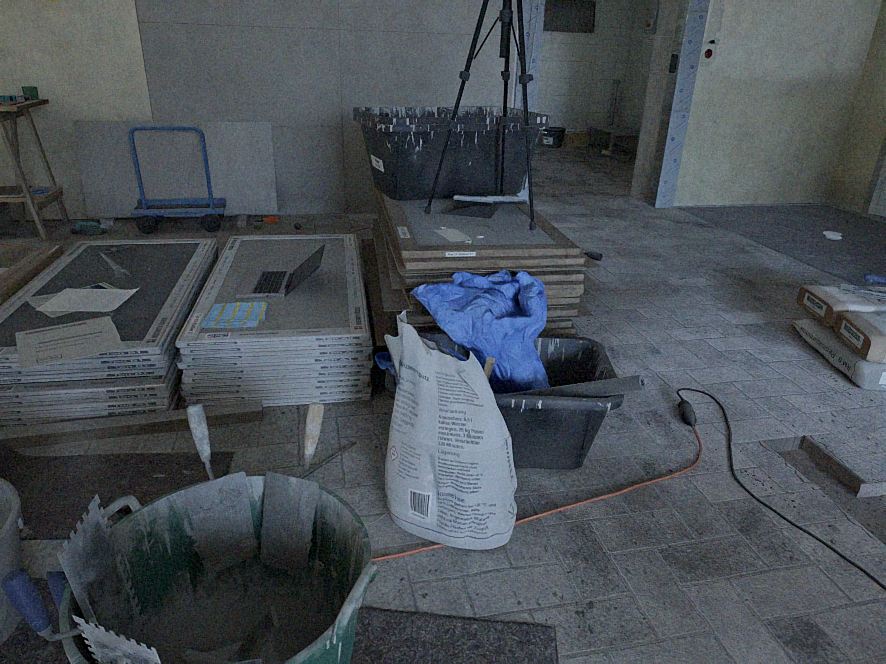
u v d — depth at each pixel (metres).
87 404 1.947
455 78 4.313
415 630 1.314
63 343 1.929
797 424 2.106
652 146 5.025
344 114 4.253
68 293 2.318
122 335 2.011
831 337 2.521
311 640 1.273
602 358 1.899
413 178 2.630
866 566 1.523
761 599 1.421
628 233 4.274
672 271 3.553
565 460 1.814
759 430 2.065
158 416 1.959
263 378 2.063
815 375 2.437
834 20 4.743
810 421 2.126
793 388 2.335
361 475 1.785
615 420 2.094
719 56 4.664
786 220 4.747
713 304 3.100
